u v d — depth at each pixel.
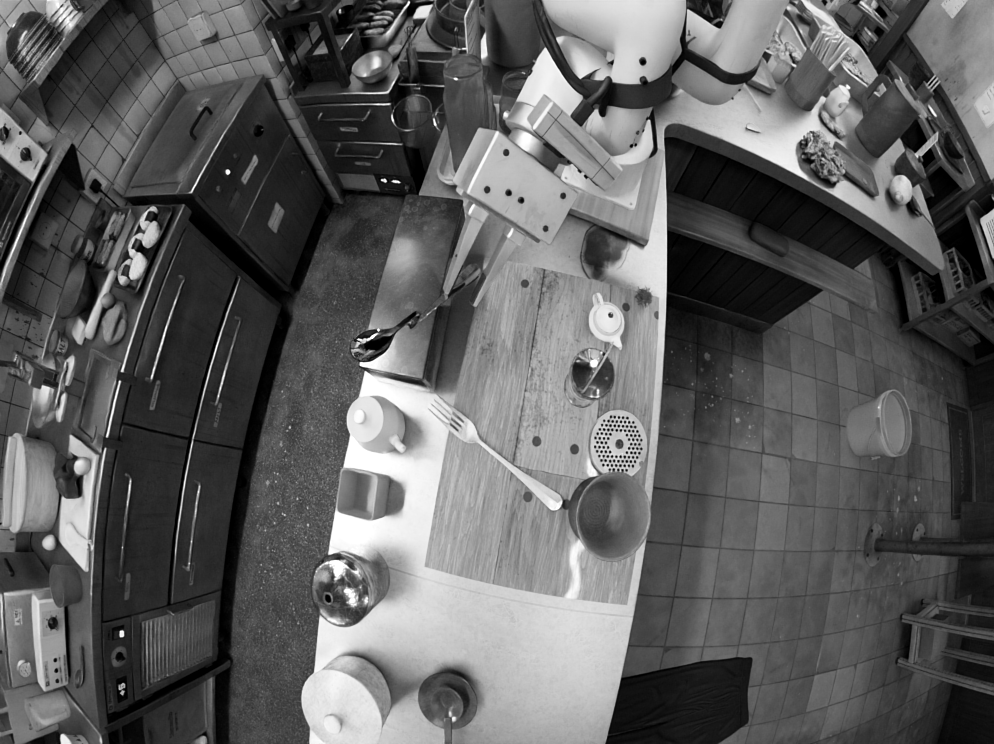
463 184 0.314
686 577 1.293
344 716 0.298
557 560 0.428
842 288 0.926
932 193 1.222
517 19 0.540
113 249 0.661
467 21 0.471
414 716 0.367
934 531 1.306
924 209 0.664
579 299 0.514
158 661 0.681
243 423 1.221
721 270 1.234
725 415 1.464
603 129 0.286
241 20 0.715
